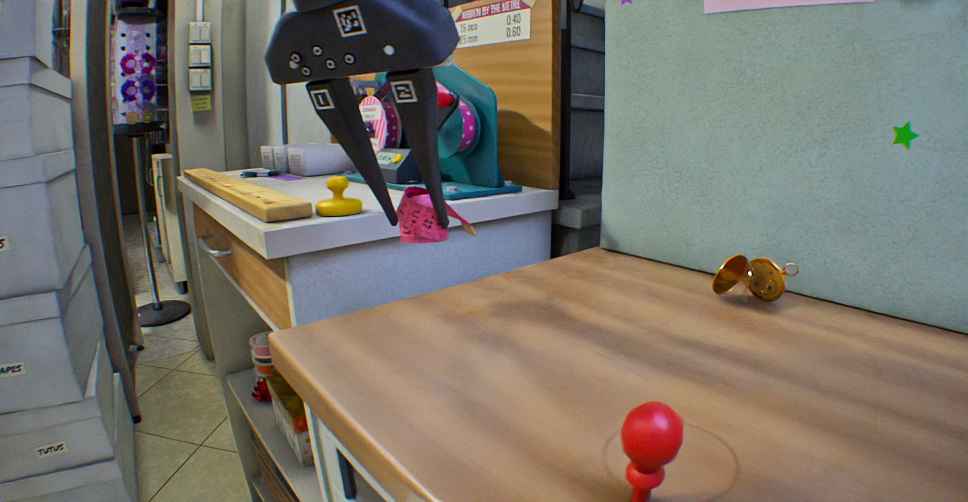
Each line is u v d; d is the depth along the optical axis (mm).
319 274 478
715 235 479
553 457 218
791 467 193
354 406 259
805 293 413
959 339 293
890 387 246
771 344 322
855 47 342
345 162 910
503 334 357
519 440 232
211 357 1959
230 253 673
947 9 273
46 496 840
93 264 1299
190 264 1865
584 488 195
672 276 486
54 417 858
